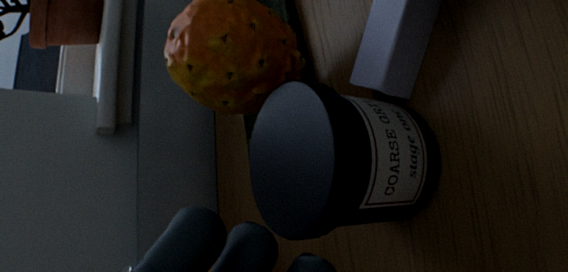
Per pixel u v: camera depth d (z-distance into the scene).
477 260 0.160
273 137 0.181
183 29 0.202
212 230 0.081
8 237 0.344
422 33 0.187
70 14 0.461
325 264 0.094
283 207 0.169
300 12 0.309
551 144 0.135
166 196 0.417
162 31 0.466
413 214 0.195
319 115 0.149
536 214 0.139
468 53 0.171
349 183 0.142
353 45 0.247
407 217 0.199
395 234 0.205
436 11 0.186
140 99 0.429
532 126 0.143
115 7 0.436
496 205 0.155
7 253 0.340
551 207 0.133
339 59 0.260
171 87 0.454
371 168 0.153
